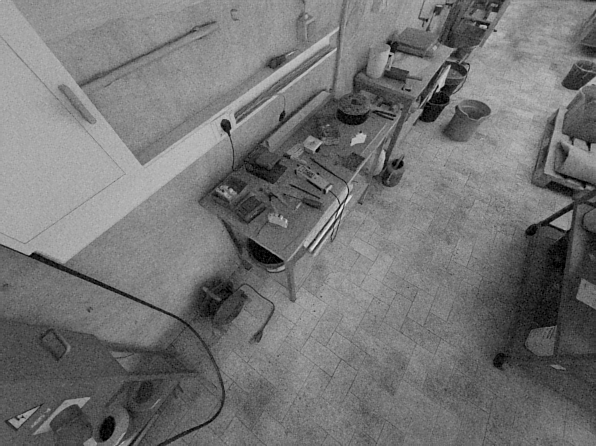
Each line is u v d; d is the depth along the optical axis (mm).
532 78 3213
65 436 626
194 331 1553
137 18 620
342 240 1974
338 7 1291
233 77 954
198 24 748
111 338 1107
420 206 2146
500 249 1925
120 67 625
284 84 1177
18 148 472
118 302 1036
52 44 521
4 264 642
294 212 1078
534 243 1796
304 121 1388
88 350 811
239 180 1119
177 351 1547
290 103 1362
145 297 1161
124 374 838
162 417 1388
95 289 910
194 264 1362
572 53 3556
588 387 1341
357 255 1905
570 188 2243
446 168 2381
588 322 1243
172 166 851
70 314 875
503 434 1342
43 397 597
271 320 1657
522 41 3759
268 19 955
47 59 446
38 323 795
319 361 1529
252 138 1237
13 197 502
